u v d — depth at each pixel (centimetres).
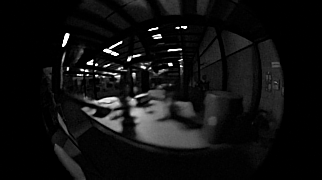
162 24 114.6
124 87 42.9
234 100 59.4
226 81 281.2
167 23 111.2
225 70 274.8
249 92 125.0
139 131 39.3
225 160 43.4
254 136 42.7
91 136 47.0
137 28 135.3
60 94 6.4
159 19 117.2
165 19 115.1
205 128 101.8
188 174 44.3
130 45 138.8
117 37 154.1
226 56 244.8
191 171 47.6
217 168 38.0
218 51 330.2
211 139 86.2
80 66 745.0
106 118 49.9
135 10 76.9
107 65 1298.7
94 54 191.3
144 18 109.8
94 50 183.8
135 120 48.7
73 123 91.5
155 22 122.2
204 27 376.8
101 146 73.1
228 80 262.9
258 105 78.4
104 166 40.1
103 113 56.4
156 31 156.7
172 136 35.1
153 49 219.0
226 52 250.7
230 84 247.9
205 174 37.0
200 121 160.5
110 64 1283.4
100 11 38.7
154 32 161.2
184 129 40.3
